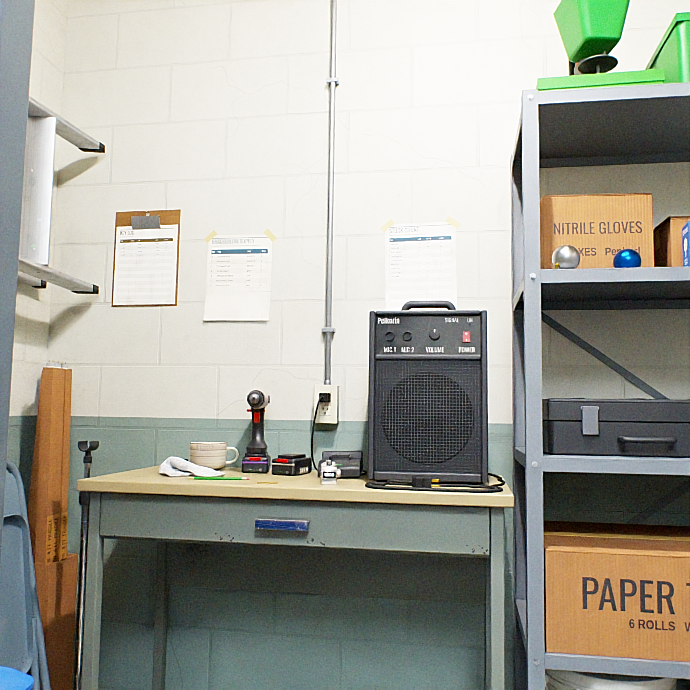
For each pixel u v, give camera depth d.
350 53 2.173
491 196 2.053
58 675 2.031
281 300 2.135
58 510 2.073
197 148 2.233
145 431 2.171
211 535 1.640
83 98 2.323
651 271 1.527
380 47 2.157
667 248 1.720
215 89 2.242
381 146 2.126
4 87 0.350
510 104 2.069
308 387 2.094
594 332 1.965
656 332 1.936
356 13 2.182
